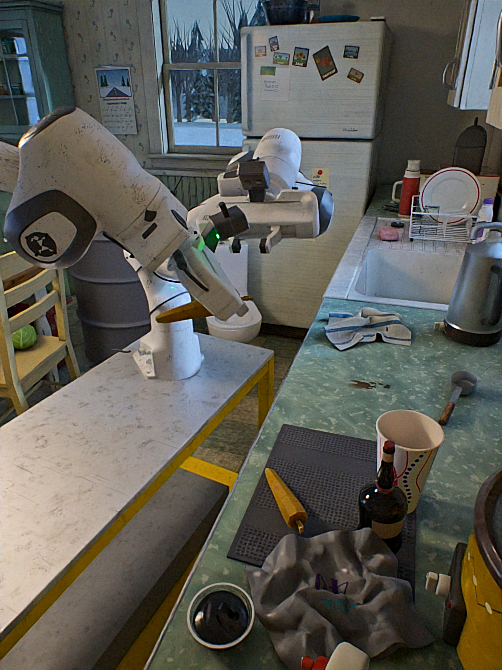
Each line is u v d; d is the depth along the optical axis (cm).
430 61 281.2
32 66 324.8
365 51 228.2
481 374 103.0
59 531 85.1
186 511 144.9
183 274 54.6
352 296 141.2
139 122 352.0
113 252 249.6
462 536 65.5
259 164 71.9
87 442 106.8
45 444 106.3
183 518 142.5
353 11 282.1
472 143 219.3
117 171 50.9
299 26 232.3
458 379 98.8
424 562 61.9
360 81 234.1
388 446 57.0
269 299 302.8
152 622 124.7
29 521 87.1
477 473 76.3
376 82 232.7
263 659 51.4
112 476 97.3
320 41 232.1
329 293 143.4
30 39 317.3
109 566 128.1
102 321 269.2
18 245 53.4
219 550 63.7
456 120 290.3
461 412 90.8
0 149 58.7
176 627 54.5
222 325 250.0
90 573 126.3
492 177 219.9
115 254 250.2
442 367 105.7
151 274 120.4
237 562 62.0
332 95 240.8
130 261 122.4
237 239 74.1
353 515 68.4
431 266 182.1
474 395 95.9
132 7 318.6
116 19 325.1
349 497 71.5
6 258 167.3
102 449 104.7
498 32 49.3
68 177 49.8
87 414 116.1
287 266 289.1
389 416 68.6
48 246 53.5
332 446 81.8
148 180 54.0
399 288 189.0
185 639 53.3
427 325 124.8
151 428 111.2
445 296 184.7
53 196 50.6
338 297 141.4
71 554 80.8
